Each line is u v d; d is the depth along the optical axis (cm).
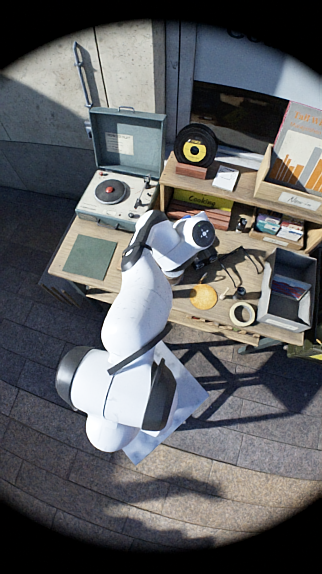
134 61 98.4
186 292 102.7
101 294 141.9
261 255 108.6
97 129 108.3
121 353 36.8
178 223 69.8
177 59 107.5
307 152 78.6
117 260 109.6
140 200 107.5
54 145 163.9
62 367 37.6
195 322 134.0
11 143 171.2
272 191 85.4
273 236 111.4
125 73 105.1
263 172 82.5
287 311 97.9
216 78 115.0
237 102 179.4
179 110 134.7
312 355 109.8
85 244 112.9
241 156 152.0
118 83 110.9
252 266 106.6
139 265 46.5
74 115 135.7
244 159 152.1
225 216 112.8
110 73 106.6
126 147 112.8
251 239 112.0
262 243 111.0
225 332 131.4
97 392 35.3
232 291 102.3
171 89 124.0
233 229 114.3
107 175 119.6
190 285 103.9
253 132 163.4
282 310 98.2
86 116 134.5
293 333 94.6
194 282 104.4
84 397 35.8
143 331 36.3
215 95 183.7
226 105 177.5
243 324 94.3
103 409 35.4
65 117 138.5
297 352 114.1
